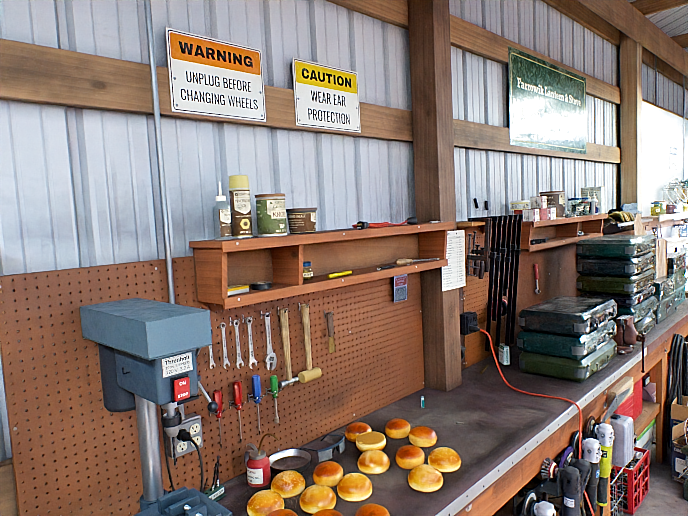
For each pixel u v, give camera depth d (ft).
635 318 10.152
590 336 8.363
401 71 8.039
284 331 6.051
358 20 7.311
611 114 15.309
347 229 6.550
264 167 6.193
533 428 6.618
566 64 12.701
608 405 8.735
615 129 15.491
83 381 4.582
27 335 4.259
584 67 13.611
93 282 4.623
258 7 6.075
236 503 5.228
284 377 6.239
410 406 7.575
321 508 4.943
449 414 7.207
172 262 5.163
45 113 4.492
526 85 10.864
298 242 5.528
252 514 4.917
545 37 11.793
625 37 15.096
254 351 5.911
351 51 7.290
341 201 7.152
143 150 5.124
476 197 9.761
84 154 4.745
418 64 7.869
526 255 10.911
